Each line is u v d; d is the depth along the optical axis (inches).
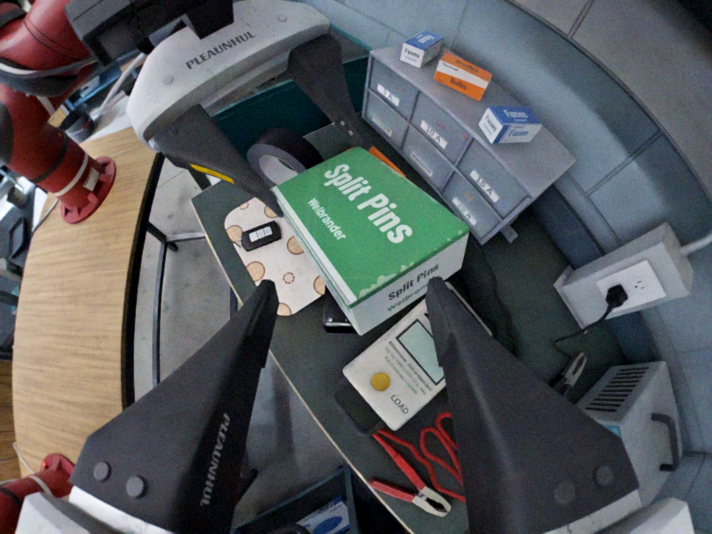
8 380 25.70
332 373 15.66
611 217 14.58
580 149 14.26
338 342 16.27
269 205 5.60
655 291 10.52
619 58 8.30
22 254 35.50
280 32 4.78
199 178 33.15
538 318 17.51
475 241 18.76
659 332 13.58
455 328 2.78
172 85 4.21
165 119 4.56
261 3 4.58
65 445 12.46
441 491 13.26
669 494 9.63
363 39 24.90
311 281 17.23
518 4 10.99
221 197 18.95
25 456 10.81
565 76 12.03
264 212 18.58
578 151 14.49
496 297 17.60
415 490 13.48
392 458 14.16
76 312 16.31
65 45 4.06
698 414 10.30
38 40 3.18
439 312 3.16
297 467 41.69
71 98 64.34
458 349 2.59
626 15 6.24
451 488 13.55
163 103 4.20
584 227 16.78
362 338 16.44
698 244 7.87
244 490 32.73
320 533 30.30
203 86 4.59
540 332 17.18
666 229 9.65
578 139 13.98
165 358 45.88
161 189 57.91
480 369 2.26
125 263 18.08
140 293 49.49
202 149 4.82
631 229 13.42
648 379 10.91
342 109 5.77
